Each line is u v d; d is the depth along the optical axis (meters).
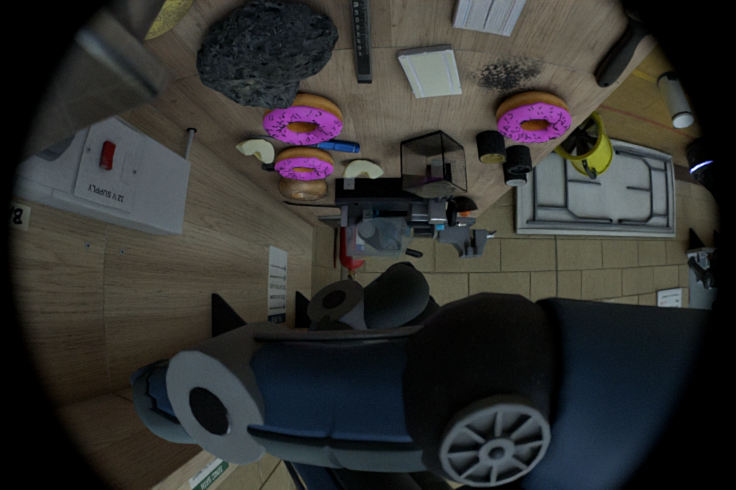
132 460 0.147
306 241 1.196
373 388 0.051
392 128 0.457
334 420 0.051
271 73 0.238
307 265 1.210
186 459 0.177
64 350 0.197
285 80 0.255
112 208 0.244
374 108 0.400
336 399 0.053
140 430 0.198
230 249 0.611
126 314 0.310
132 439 0.177
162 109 0.354
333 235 1.855
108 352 0.267
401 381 0.050
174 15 0.142
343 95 0.368
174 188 0.353
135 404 0.068
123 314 0.304
